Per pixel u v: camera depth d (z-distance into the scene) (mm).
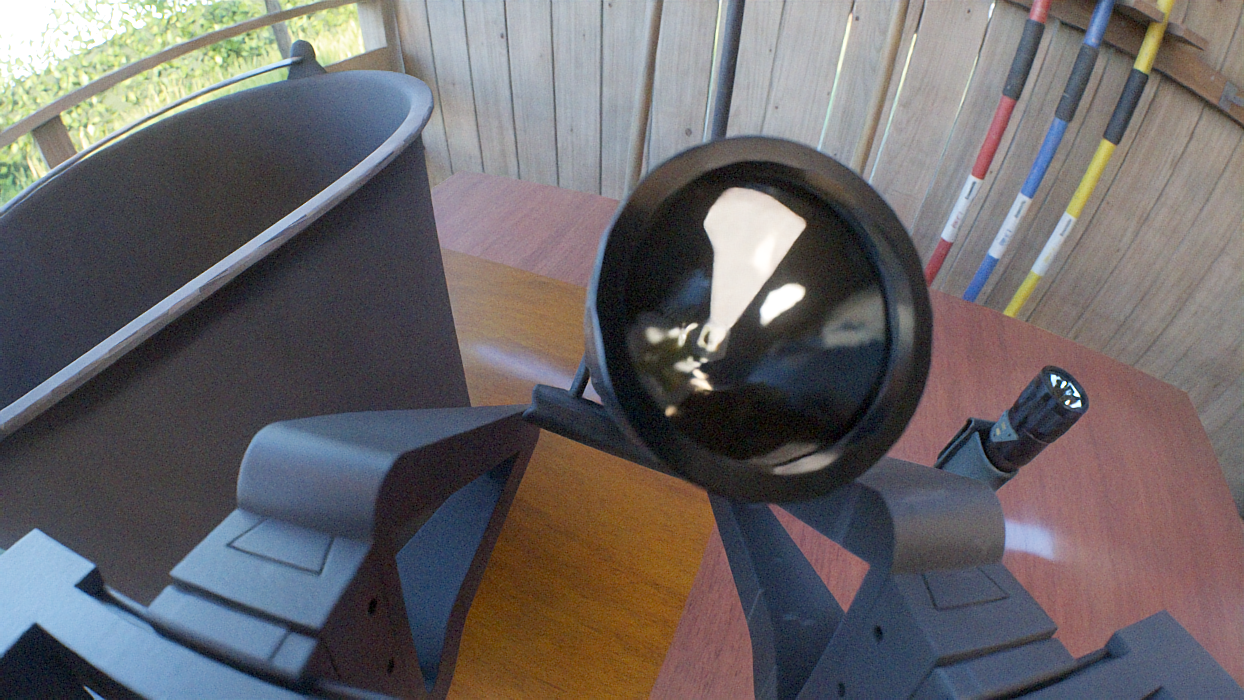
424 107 151
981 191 877
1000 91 723
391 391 159
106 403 68
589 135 1231
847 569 286
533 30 1072
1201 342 727
